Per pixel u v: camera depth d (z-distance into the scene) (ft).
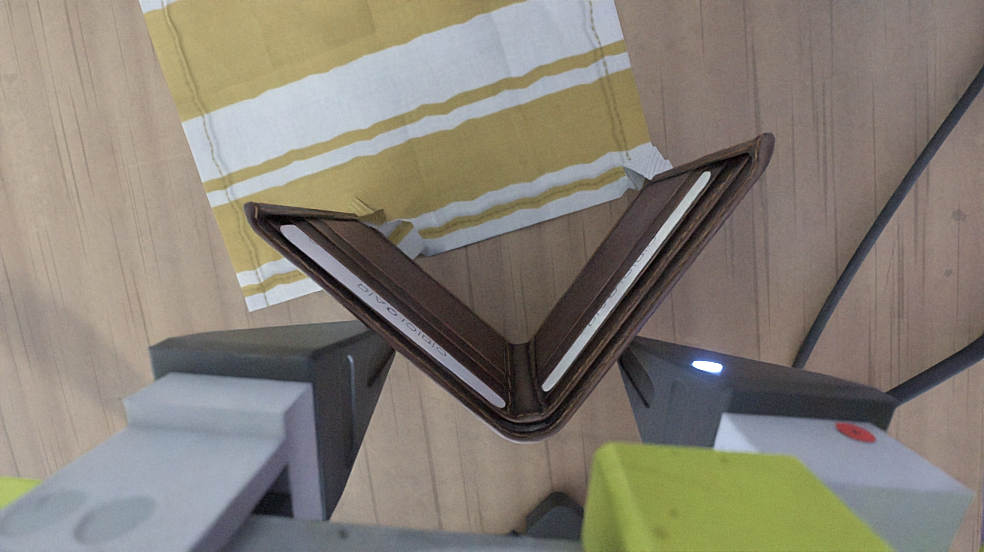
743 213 0.495
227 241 0.528
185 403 0.174
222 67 0.500
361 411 0.275
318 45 0.492
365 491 0.565
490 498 0.557
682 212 0.328
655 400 0.273
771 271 0.502
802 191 0.488
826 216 0.490
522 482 0.552
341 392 0.243
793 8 0.464
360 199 0.511
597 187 0.497
